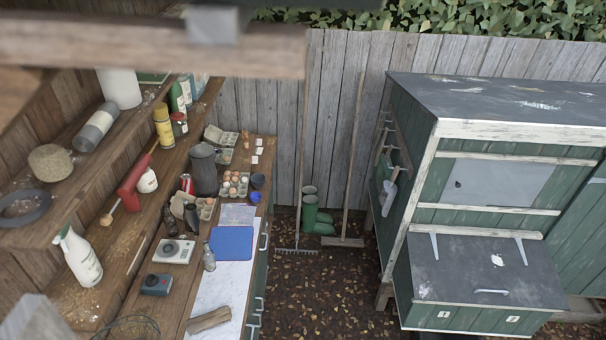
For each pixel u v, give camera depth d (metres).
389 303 2.478
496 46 2.171
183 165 2.125
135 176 1.233
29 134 0.921
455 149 1.522
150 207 1.284
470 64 2.249
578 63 2.211
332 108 2.500
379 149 2.101
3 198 0.786
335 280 2.609
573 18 2.226
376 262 2.745
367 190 2.977
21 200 0.810
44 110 0.968
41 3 0.935
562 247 1.856
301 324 2.330
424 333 2.307
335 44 2.213
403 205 1.838
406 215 1.772
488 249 1.758
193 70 0.359
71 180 0.873
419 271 1.685
